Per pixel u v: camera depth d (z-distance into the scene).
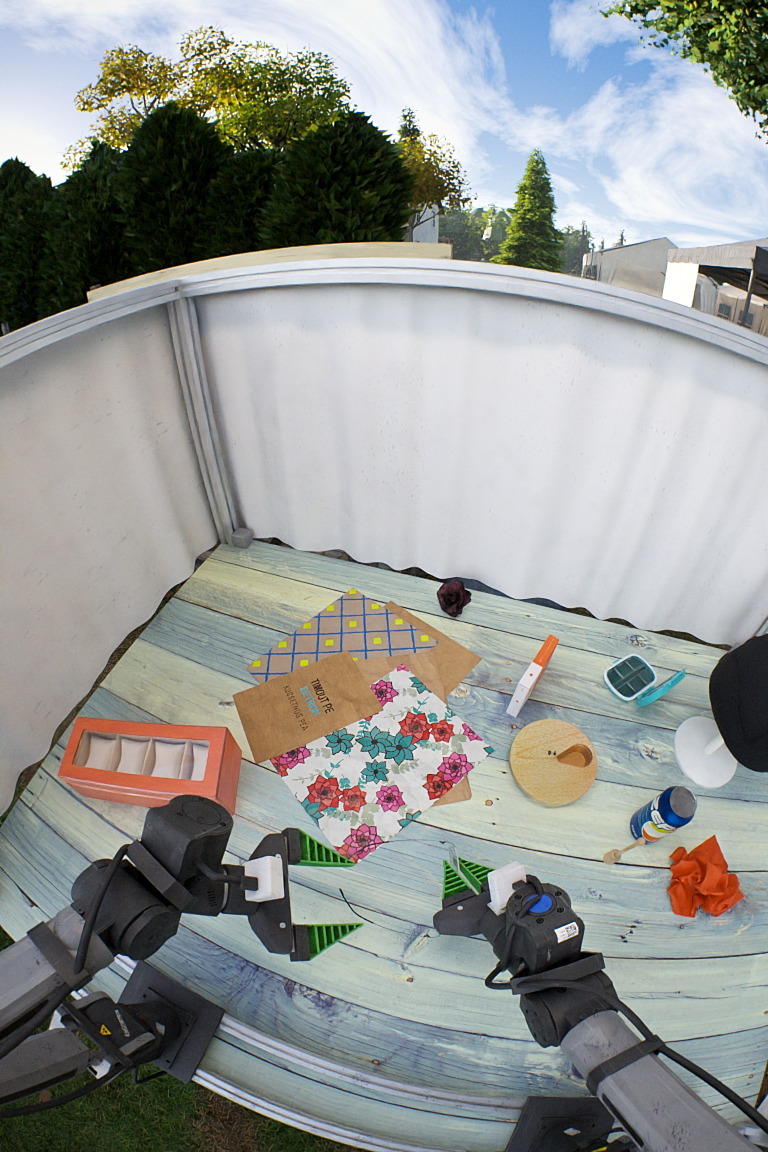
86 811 0.545
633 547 0.729
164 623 0.858
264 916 0.316
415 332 0.633
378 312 0.628
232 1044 0.316
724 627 0.760
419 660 0.792
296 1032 0.341
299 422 0.810
